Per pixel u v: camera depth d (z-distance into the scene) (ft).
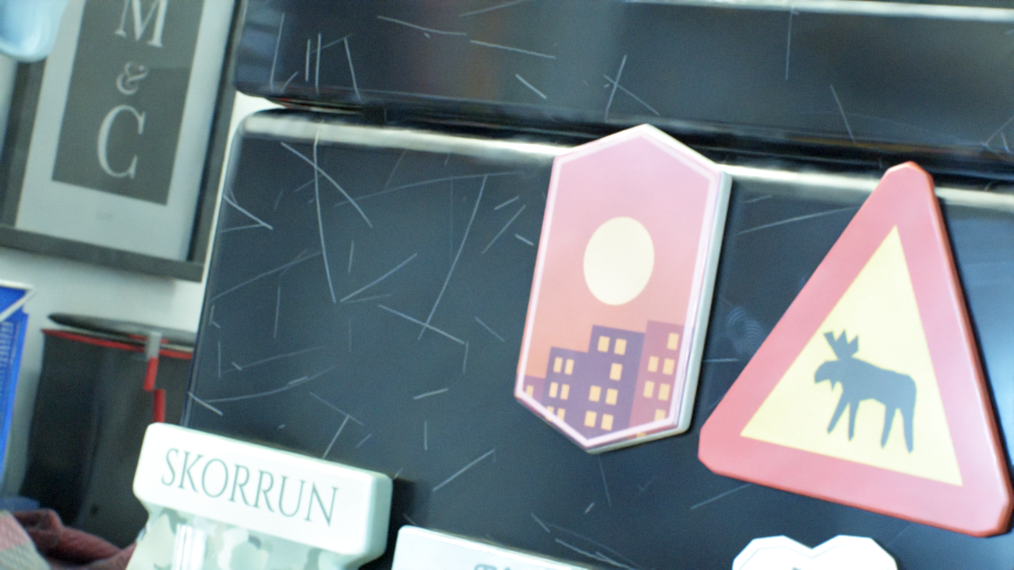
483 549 1.218
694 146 1.224
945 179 1.112
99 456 5.943
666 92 1.209
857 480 1.096
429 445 1.274
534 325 1.224
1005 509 1.048
